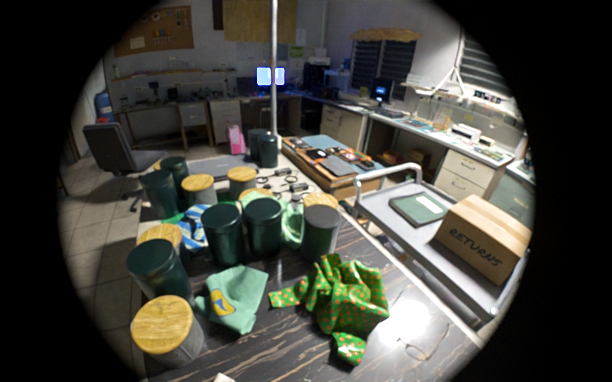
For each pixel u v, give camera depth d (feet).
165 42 8.818
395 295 1.856
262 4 9.651
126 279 4.386
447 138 6.043
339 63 10.724
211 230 1.758
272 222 1.904
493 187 5.476
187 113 9.481
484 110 6.084
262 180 3.499
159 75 9.523
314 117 13.983
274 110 3.977
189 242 2.265
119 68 8.435
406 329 1.591
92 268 4.479
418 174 3.270
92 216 6.058
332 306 1.522
